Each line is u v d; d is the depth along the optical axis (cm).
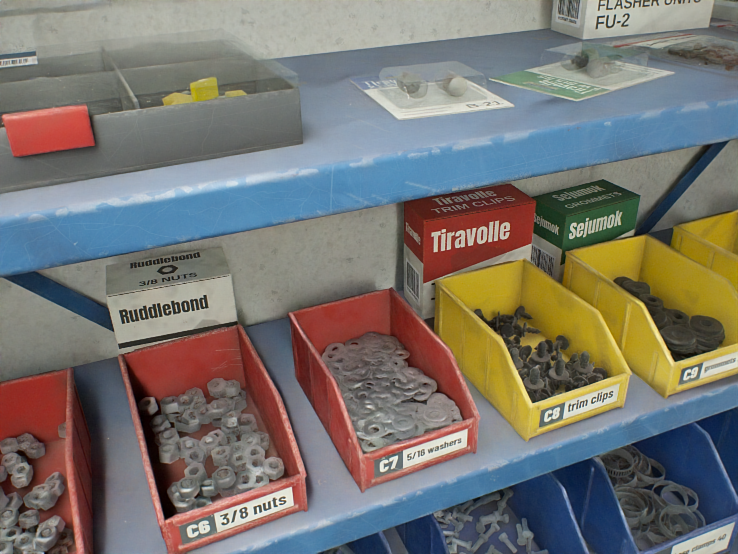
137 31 61.3
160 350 60.2
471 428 56.4
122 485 56.0
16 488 55.2
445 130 44.0
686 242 77.0
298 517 52.7
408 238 75.6
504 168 43.8
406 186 41.7
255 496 49.9
